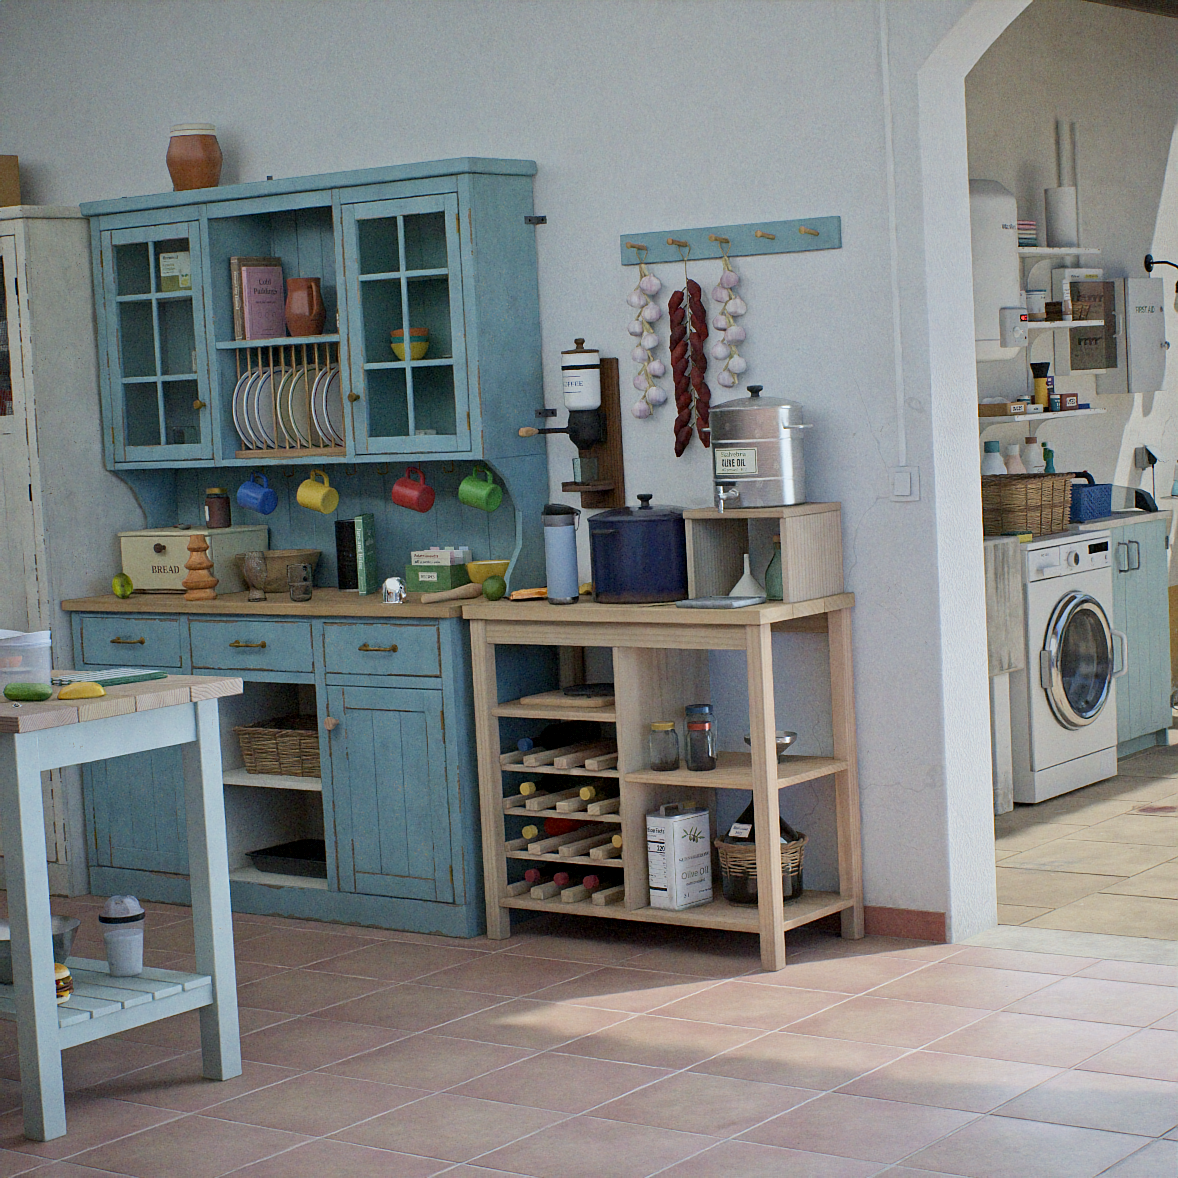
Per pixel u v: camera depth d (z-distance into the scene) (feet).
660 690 21.887
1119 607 30.092
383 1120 17.103
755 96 21.700
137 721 17.626
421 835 22.735
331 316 24.664
